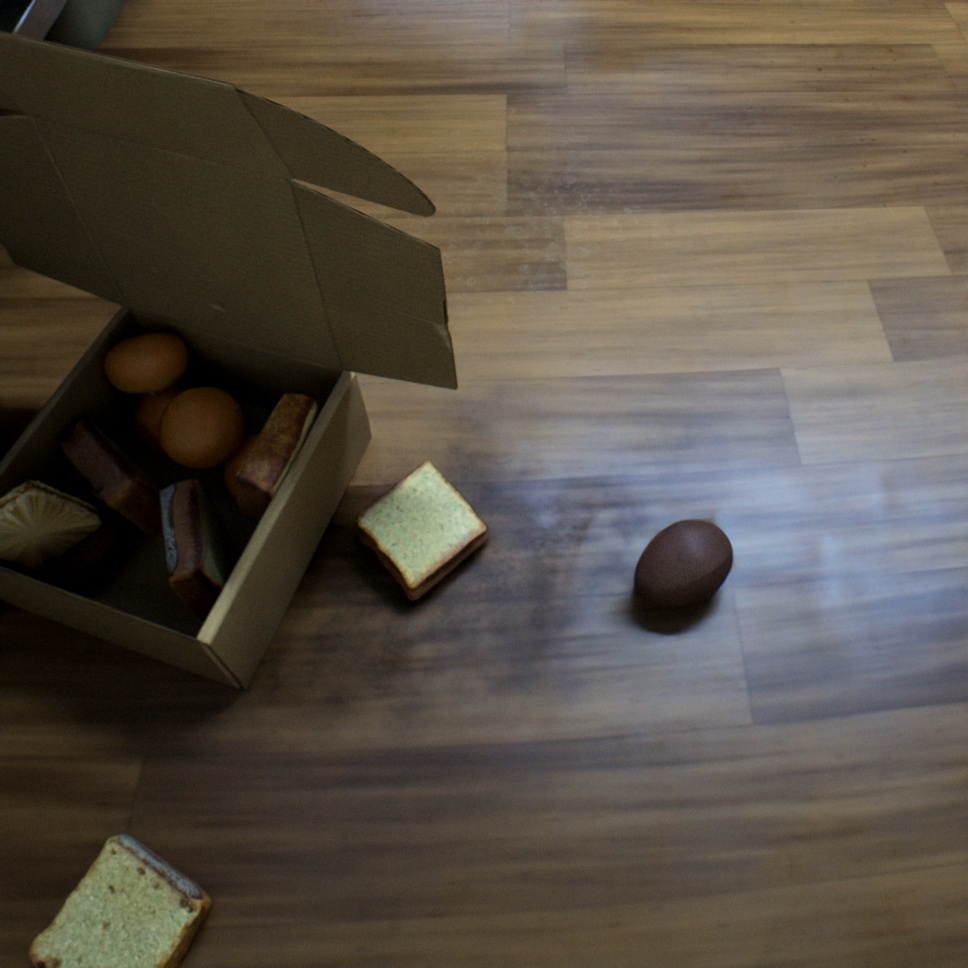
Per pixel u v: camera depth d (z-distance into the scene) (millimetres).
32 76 533
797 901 548
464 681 639
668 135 1087
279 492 630
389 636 659
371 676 637
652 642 667
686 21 1260
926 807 591
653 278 927
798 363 860
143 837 551
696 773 602
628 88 1146
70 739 589
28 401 778
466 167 1029
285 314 673
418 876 548
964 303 923
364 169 511
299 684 629
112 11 1173
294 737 603
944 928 538
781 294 921
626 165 1045
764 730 625
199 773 582
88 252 690
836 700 642
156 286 697
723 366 854
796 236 980
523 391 823
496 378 831
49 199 653
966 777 605
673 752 612
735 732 623
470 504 740
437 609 676
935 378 855
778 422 813
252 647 616
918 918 542
